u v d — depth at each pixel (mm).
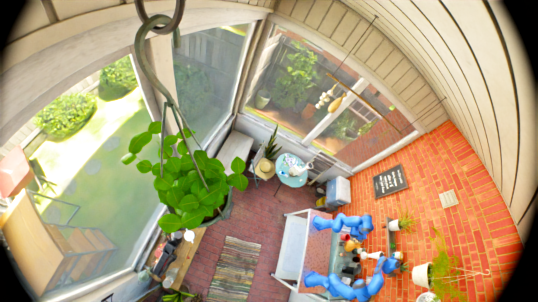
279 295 1560
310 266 1276
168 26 53
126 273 612
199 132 1320
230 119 2051
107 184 1486
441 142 1018
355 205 2040
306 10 913
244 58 1346
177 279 854
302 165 2222
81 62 148
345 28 917
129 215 633
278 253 1959
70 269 202
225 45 906
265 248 1945
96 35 149
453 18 127
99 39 161
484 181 460
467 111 413
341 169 2403
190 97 864
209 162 280
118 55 257
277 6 956
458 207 630
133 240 722
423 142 1274
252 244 1914
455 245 512
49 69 89
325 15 901
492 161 331
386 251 1146
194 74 767
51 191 901
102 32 158
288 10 955
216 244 1748
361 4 552
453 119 841
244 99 1957
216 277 1475
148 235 910
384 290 863
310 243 1437
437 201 864
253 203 2303
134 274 682
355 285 726
